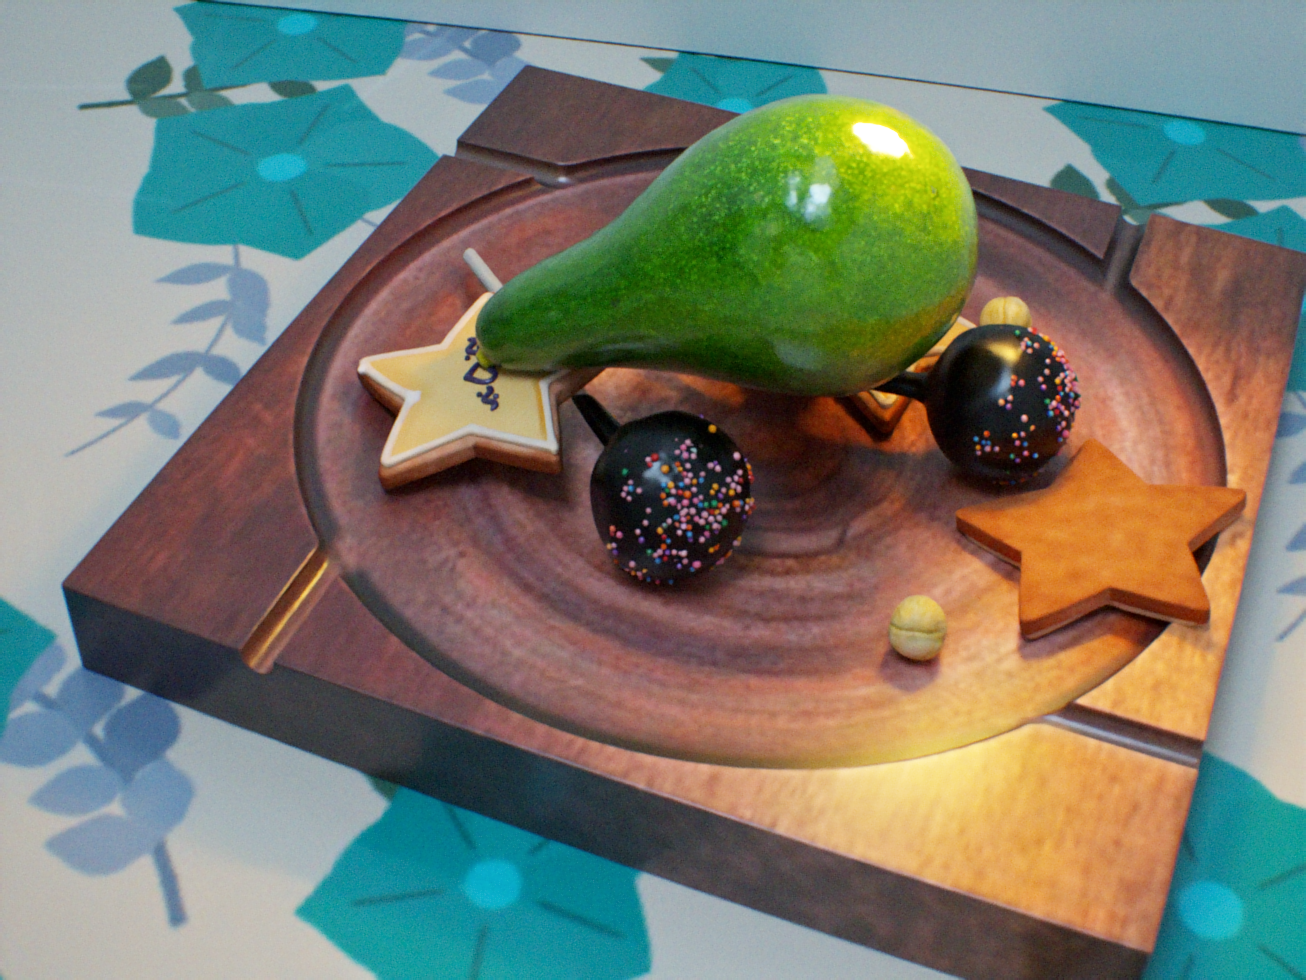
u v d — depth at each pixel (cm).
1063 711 40.4
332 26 66.7
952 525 46.0
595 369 46.8
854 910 38.0
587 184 55.5
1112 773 38.8
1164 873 36.9
